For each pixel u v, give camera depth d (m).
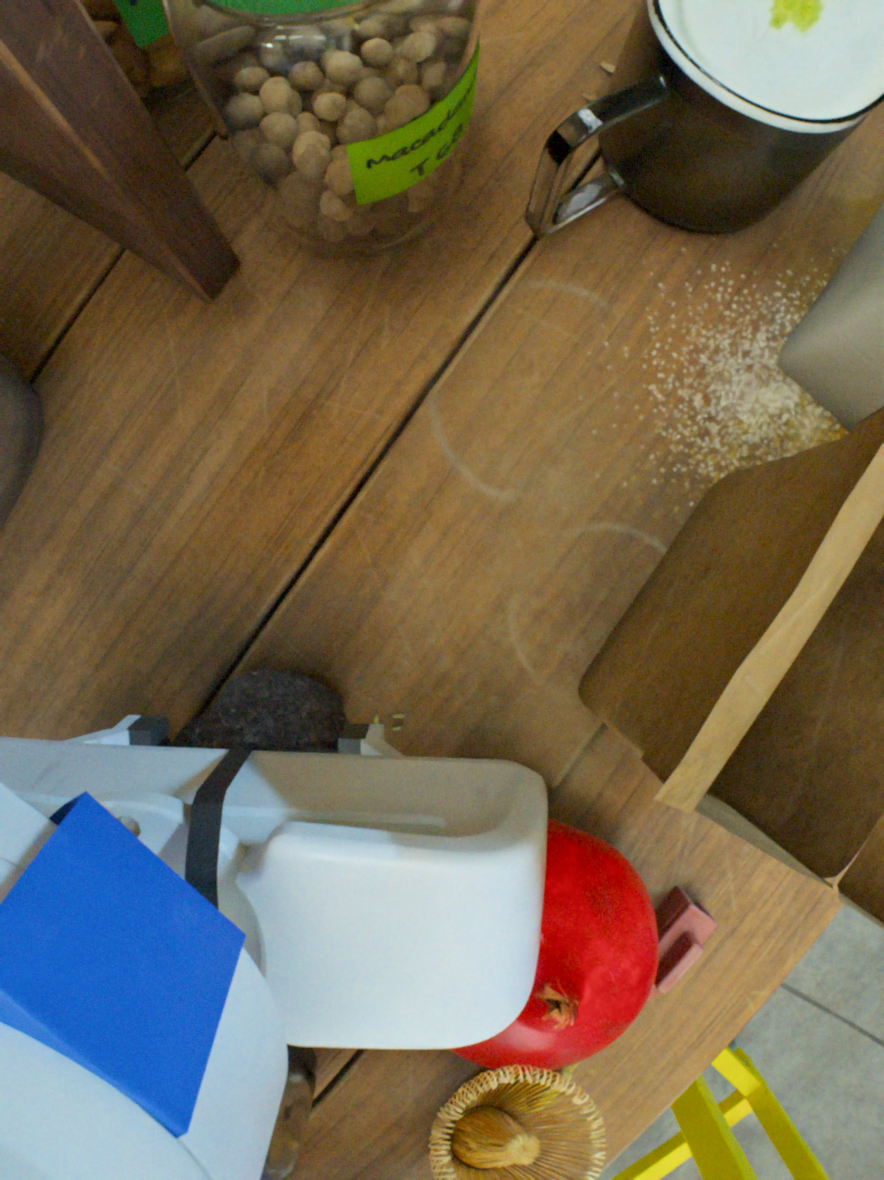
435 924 0.165
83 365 0.308
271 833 0.170
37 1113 0.081
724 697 0.127
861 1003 1.179
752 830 0.193
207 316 0.307
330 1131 0.318
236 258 0.299
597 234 0.306
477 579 0.310
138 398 0.308
